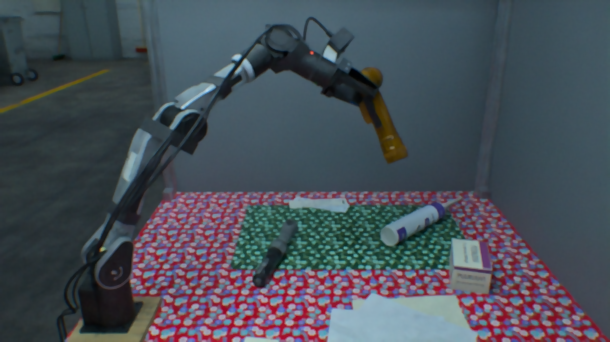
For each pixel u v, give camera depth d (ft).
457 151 4.690
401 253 3.724
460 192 4.819
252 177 4.824
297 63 3.119
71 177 12.304
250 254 3.733
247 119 4.608
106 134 15.896
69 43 31.701
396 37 4.311
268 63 3.072
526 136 3.868
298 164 4.766
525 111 3.885
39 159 13.631
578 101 3.112
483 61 4.375
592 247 2.963
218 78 2.923
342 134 4.646
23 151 14.320
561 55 3.321
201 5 4.239
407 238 3.943
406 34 4.301
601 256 2.871
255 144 4.697
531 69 3.776
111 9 31.533
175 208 4.539
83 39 31.566
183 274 3.493
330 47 3.210
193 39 4.346
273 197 4.752
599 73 2.883
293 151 4.717
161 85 4.403
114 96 21.475
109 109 19.177
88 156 13.830
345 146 4.690
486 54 4.352
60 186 11.751
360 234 4.015
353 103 3.354
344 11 4.238
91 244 2.853
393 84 4.464
